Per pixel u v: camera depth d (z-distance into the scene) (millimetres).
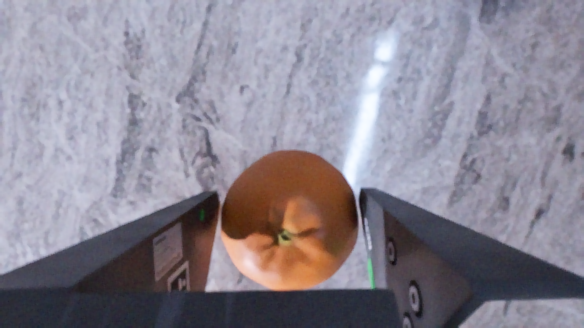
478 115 208
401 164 214
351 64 207
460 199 215
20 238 233
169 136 219
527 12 199
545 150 209
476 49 203
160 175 222
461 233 78
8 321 52
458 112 208
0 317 52
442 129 210
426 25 202
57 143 223
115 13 210
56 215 229
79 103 219
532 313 223
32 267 65
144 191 224
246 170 148
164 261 91
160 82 214
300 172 135
